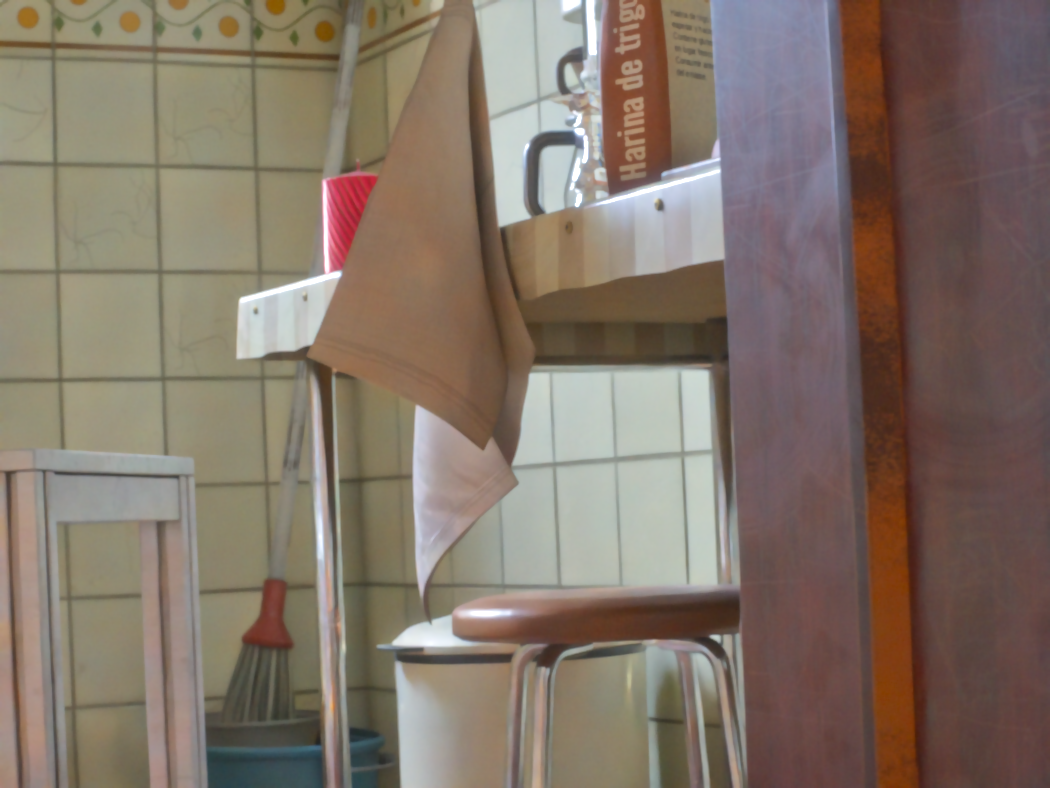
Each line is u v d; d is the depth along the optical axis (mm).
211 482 3332
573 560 2873
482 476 1767
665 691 2686
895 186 1072
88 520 1792
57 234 3252
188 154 3346
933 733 1051
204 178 3356
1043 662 984
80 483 1778
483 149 1819
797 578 1127
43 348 3231
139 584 3273
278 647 3134
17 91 3235
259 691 3112
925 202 1053
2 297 3208
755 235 1156
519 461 2992
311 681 3381
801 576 1124
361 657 3420
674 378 2660
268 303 2211
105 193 3286
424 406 1732
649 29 1691
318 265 3221
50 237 3245
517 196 2988
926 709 1056
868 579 1069
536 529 2954
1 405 3198
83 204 3270
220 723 3038
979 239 1019
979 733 1022
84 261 3266
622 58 1708
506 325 1779
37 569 1677
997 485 1010
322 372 2254
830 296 1100
